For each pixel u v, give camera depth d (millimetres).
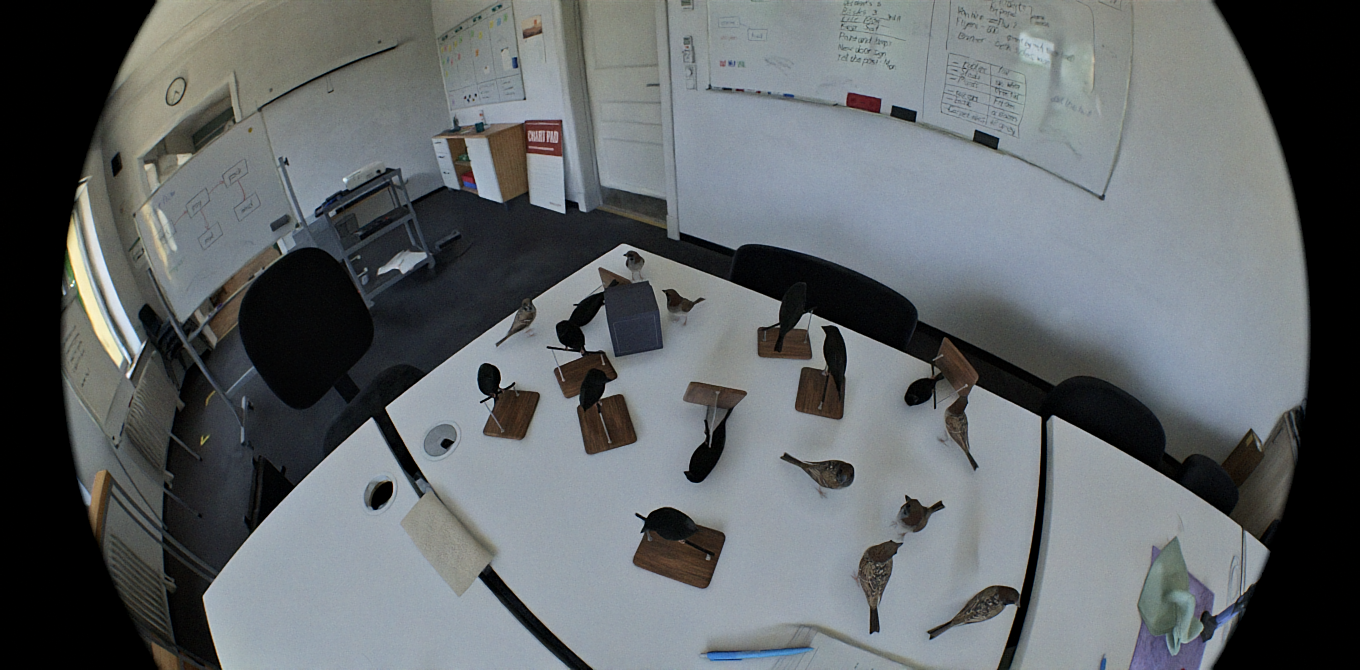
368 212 3453
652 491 562
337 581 375
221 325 2364
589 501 549
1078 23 531
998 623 324
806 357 753
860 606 402
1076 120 789
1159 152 534
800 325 836
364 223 3461
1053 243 1138
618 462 602
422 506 510
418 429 644
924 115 1252
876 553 389
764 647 377
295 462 1256
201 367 950
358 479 535
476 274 2464
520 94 2757
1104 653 173
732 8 1440
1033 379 1484
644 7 1842
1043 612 291
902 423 624
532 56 2418
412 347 1912
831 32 1268
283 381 724
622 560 479
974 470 517
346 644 296
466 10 2498
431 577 424
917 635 351
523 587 439
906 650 338
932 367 668
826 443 609
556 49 2223
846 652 352
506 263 2543
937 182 1398
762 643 381
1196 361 642
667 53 1805
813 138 1667
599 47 2223
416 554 448
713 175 2168
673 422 659
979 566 403
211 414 1379
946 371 680
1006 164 1133
